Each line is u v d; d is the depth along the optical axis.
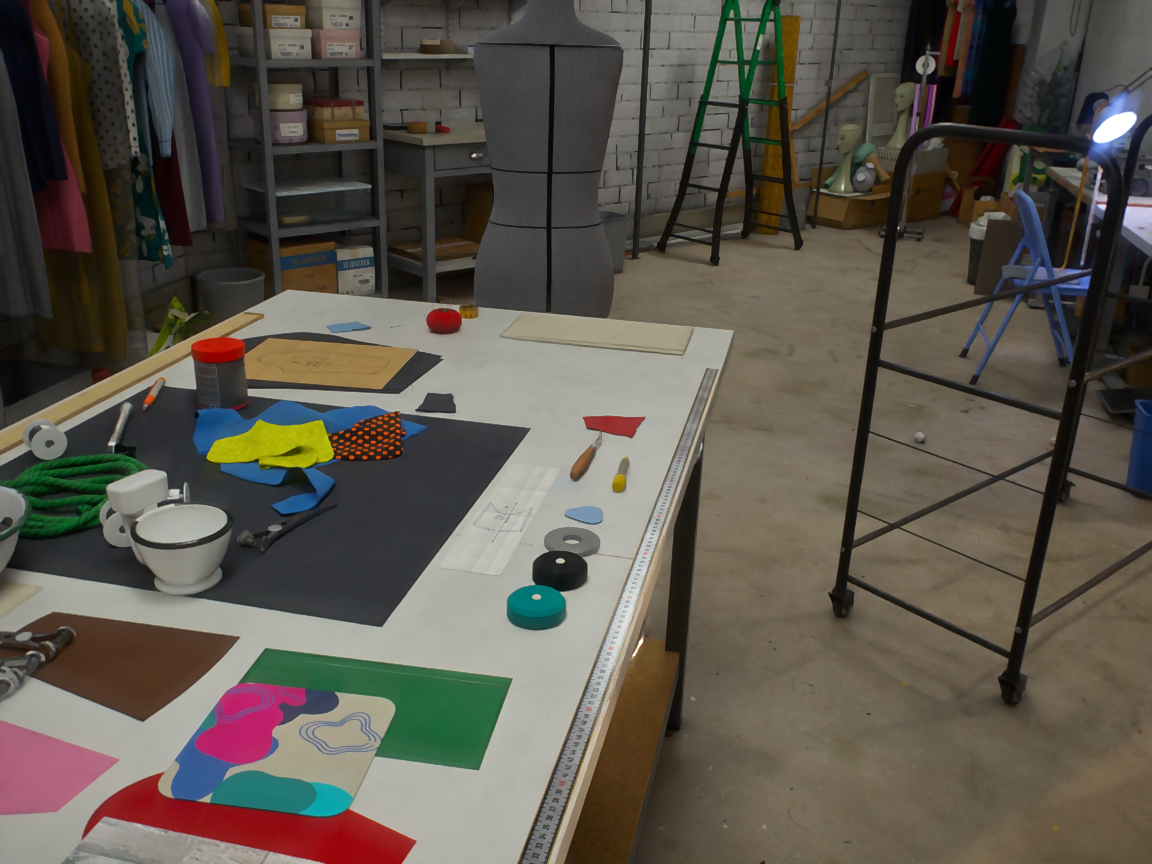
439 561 1.175
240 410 1.587
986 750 2.315
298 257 5.095
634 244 6.824
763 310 5.738
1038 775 2.242
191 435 1.492
